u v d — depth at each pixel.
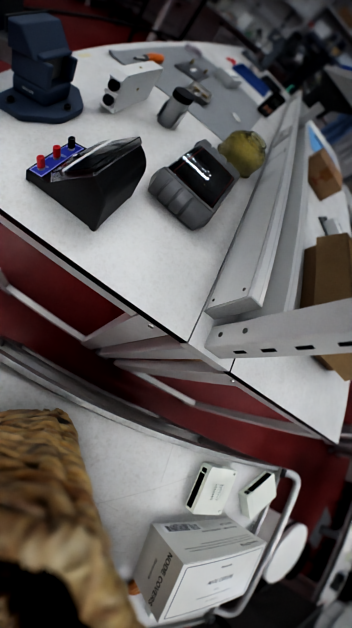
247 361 0.391
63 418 0.249
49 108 0.254
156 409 1.230
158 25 1.608
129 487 0.299
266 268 0.299
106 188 0.218
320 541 2.071
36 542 0.052
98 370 1.108
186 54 0.539
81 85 0.304
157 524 0.300
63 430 0.213
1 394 0.238
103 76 0.334
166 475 0.332
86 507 0.091
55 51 0.180
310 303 0.488
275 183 0.416
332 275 0.446
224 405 1.474
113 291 0.291
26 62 0.177
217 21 1.657
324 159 0.672
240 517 0.395
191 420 1.329
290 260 0.353
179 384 1.328
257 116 0.667
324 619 0.720
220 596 0.220
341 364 0.442
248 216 0.434
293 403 0.451
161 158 0.369
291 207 0.446
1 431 0.150
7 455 0.118
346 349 0.181
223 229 0.415
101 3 1.619
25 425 0.180
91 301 1.144
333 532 1.869
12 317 0.931
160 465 0.331
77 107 0.280
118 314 1.209
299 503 1.828
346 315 0.170
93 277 0.281
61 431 0.200
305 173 0.498
